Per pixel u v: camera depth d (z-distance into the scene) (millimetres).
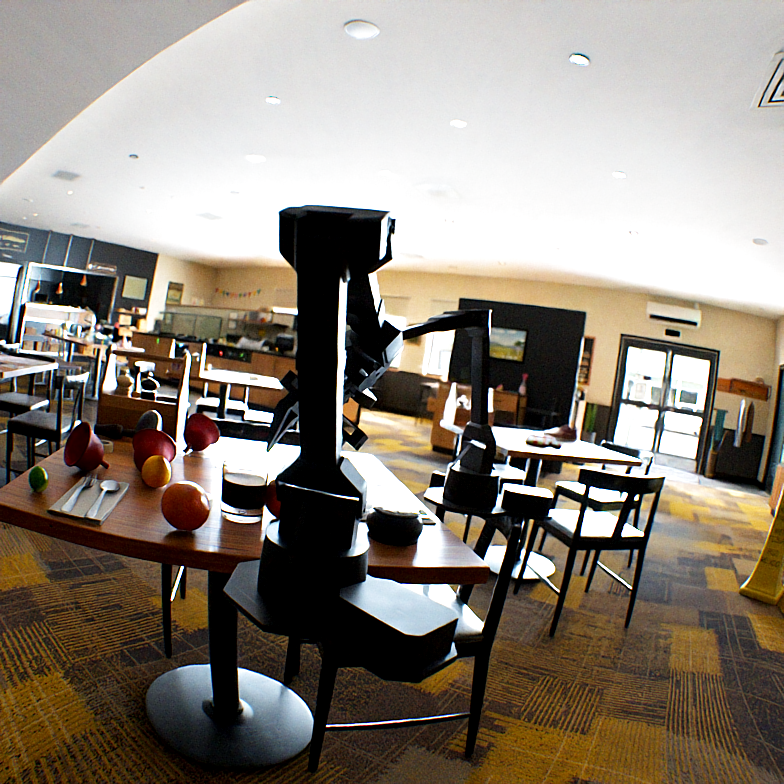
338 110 3533
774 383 6616
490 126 3464
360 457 1506
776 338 6671
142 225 8352
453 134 3741
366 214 416
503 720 1272
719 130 2334
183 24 1648
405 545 813
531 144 3632
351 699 1323
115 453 1004
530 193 4783
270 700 1197
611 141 3174
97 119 3341
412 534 813
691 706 1230
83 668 1034
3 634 1033
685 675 1452
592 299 8576
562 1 1670
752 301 6231
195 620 1582
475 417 1135
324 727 928
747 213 3405
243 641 1534
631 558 2802
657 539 3484
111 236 9480
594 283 8306
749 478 6950
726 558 2979
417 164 4554
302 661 1496
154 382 1264
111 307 10729
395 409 10505
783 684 1322
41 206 6327
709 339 7467
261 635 1607
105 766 755
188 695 1095
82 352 9942
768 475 6229
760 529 3842
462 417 2850
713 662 1517
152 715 943
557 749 1093
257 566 610
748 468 6986
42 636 1089
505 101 3003
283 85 3106
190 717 995
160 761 810
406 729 1198
